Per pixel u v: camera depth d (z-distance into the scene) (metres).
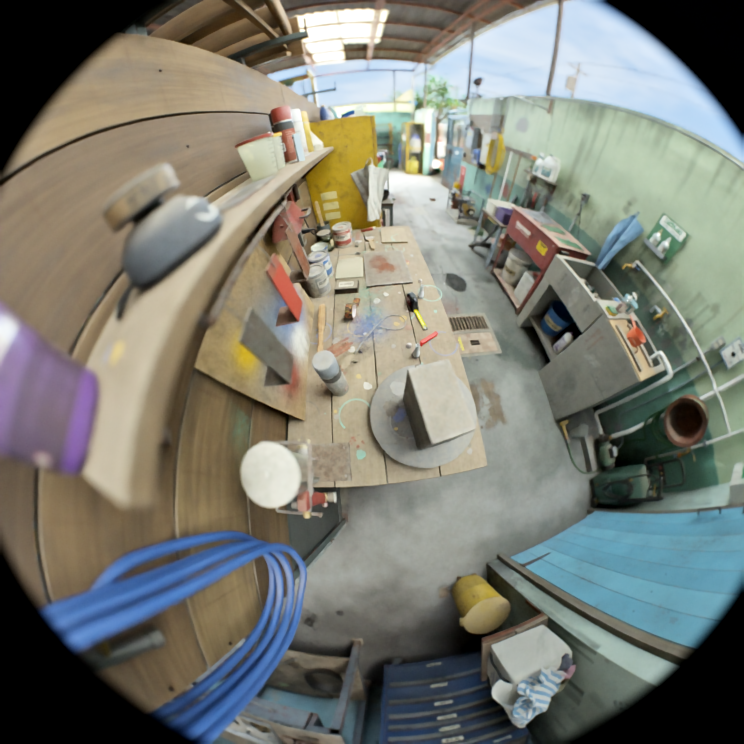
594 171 0.722
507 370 1.647
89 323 0.084
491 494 1.184
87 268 0.068
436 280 2.217
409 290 0.909
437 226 2.926
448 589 0.853
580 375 1.105
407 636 0.649
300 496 0.349
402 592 0.868
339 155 0.791
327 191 0.988
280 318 0.438
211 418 0.305
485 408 1.501
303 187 0.869
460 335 1.841
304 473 0.293
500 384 1.589
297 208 0.546
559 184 1.169
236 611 0.151
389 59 1.955
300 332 0.720
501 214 1.718
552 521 0.993
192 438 0.247
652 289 0.652
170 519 0.148
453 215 3.044
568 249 1.138
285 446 0.623
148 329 0.087
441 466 0.560
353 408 0.659
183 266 0.123
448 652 0.520
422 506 1.190
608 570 0.290
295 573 0.416
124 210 0.055
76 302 0.062
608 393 0.848
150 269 0.100
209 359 0.312
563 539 0.765
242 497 0.331
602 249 0.965
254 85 0.206
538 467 1.229
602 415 1.261
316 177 0.892
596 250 1.089
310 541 0.617
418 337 0.782
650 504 0.477
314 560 0.576
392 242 1.117
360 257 1.051
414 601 0.822
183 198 0.099
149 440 0.064
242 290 0.425
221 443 0.318
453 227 2.921
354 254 1.075
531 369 1.638
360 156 0.813
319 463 0.571
